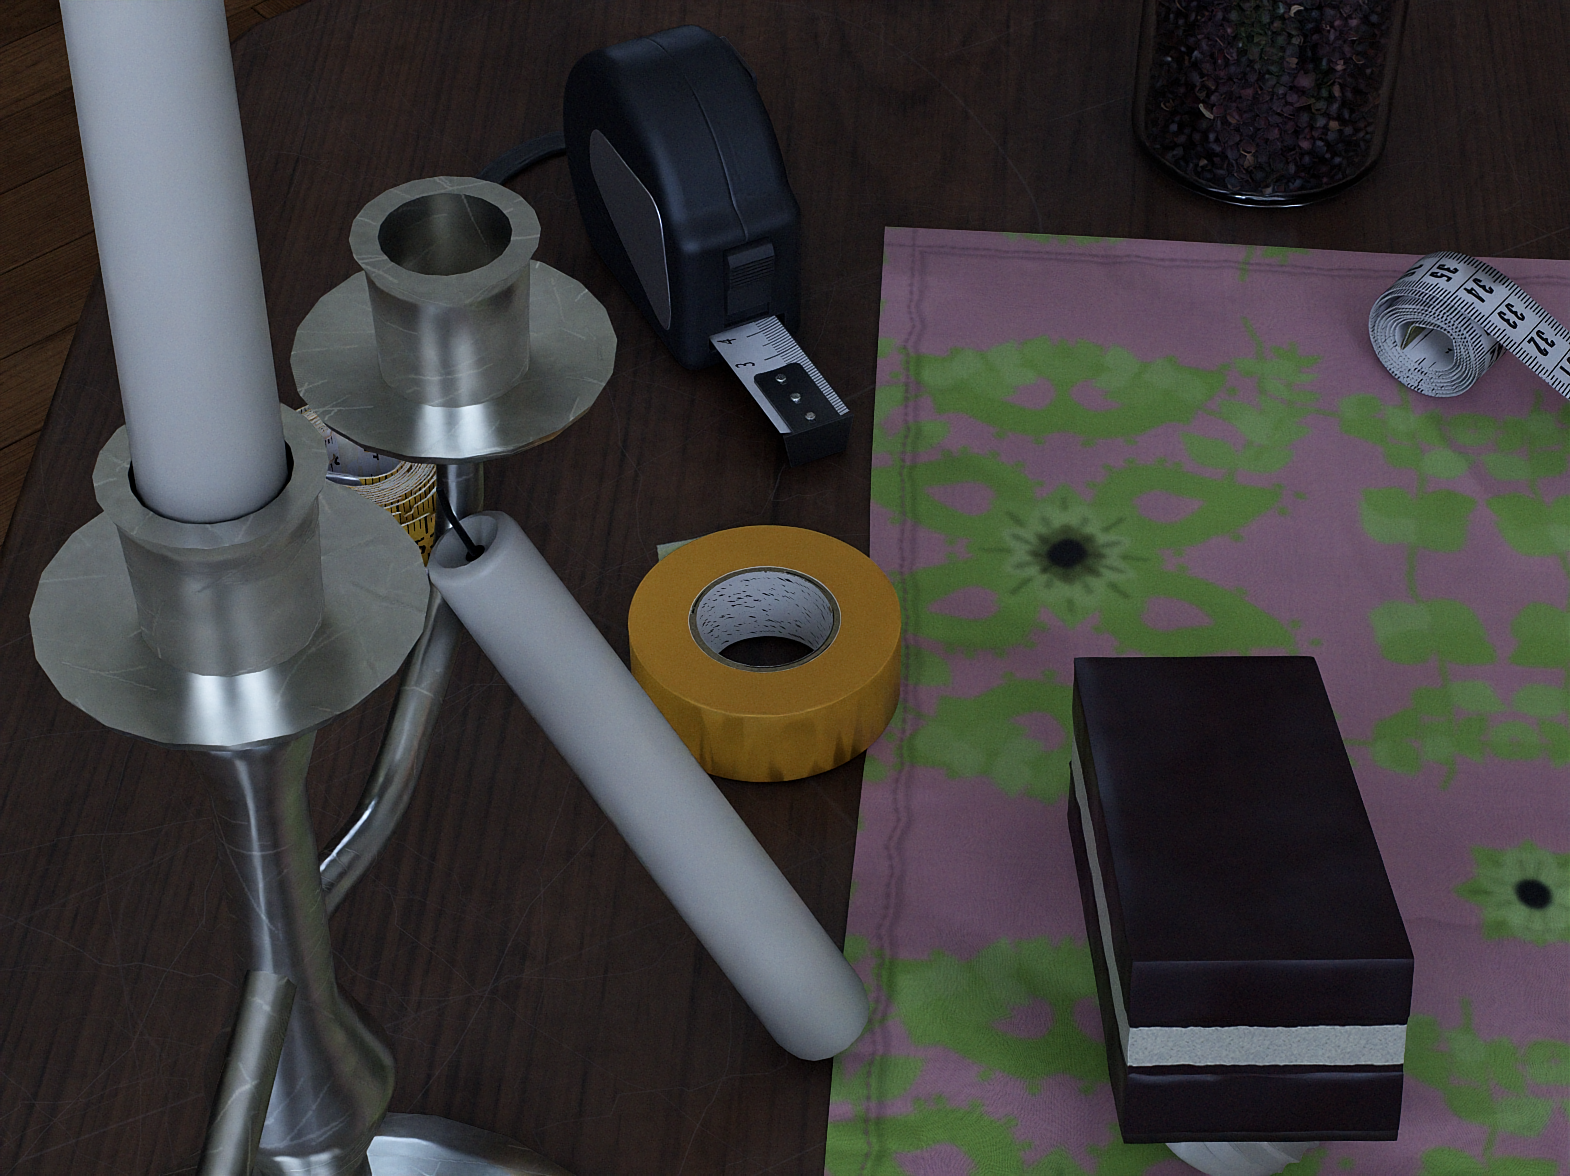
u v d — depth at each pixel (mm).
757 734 731
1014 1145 671
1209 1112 624
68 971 702
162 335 440
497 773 744
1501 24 959
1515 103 931
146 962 704
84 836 729
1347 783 666
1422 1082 684
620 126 824
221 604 469
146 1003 696
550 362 595
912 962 705
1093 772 675
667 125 814
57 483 812
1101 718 690
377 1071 558
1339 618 781
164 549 460
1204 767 673
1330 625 780
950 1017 695
